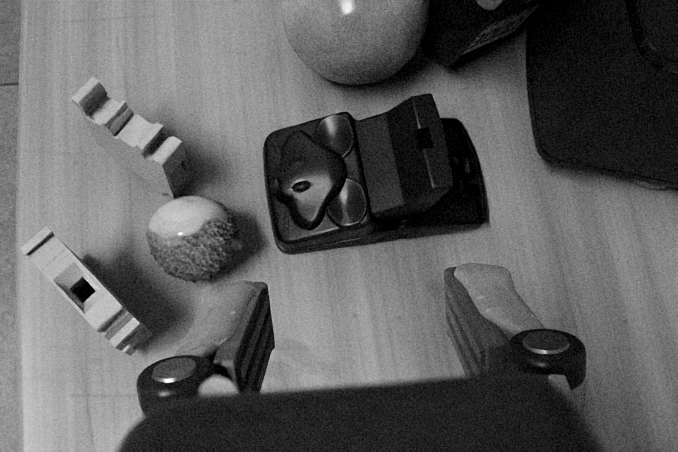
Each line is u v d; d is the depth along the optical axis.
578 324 0.284
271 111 0.298
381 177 0.259
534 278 0.289
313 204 0.257
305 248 0.269
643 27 0.209
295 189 0.260
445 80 0.316
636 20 0.212
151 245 0.247
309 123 0.271
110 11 0.304
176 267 0.244
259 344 0.119
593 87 0.241
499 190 0.300
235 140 0.291
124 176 0.278
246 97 0.298
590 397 0.275
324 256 0.279
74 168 0.277
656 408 0.277
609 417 0.273
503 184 0.302
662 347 0.286
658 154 0.268
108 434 0.244
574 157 0.280
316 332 0.268
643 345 0.285
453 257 0.287
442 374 0.269
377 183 0.259
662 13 0.212
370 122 0.267
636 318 0.289
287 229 0.261
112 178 0.277
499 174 0.303
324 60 0.268
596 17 0.238
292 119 0.298
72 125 0.283
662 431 0.274
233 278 0.271
